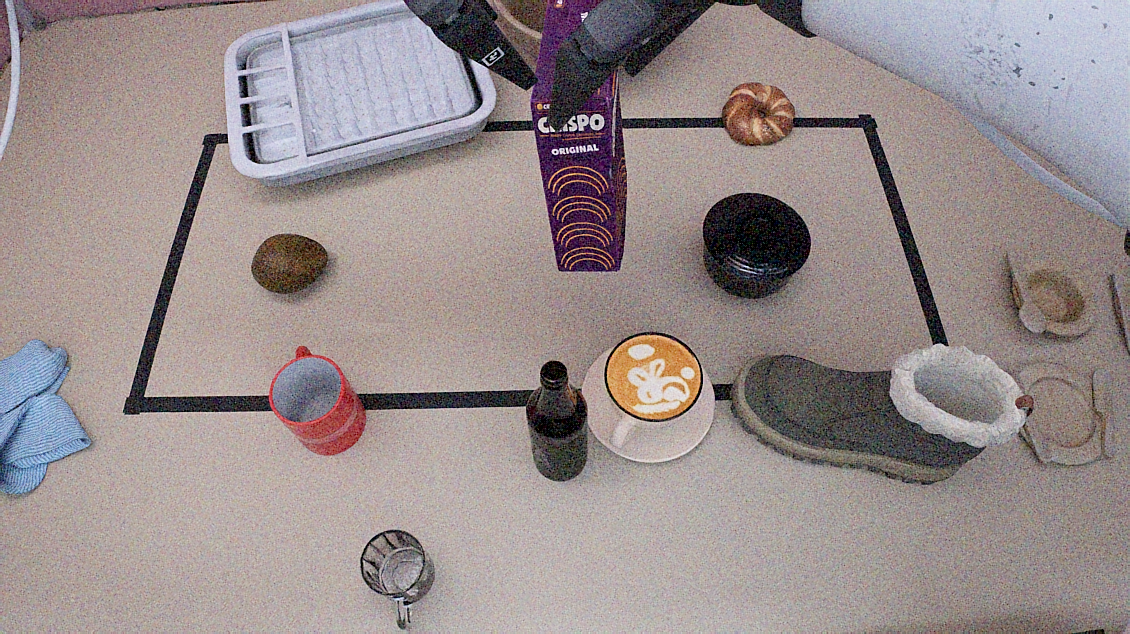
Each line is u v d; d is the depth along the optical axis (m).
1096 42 0.158
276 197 0.981
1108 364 0.849
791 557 0.740
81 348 0.863
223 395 0.832
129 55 1.142
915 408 0.647
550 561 0.740
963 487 0.775
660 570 0.735
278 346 0.865
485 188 0.986
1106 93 0.163
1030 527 0.750
